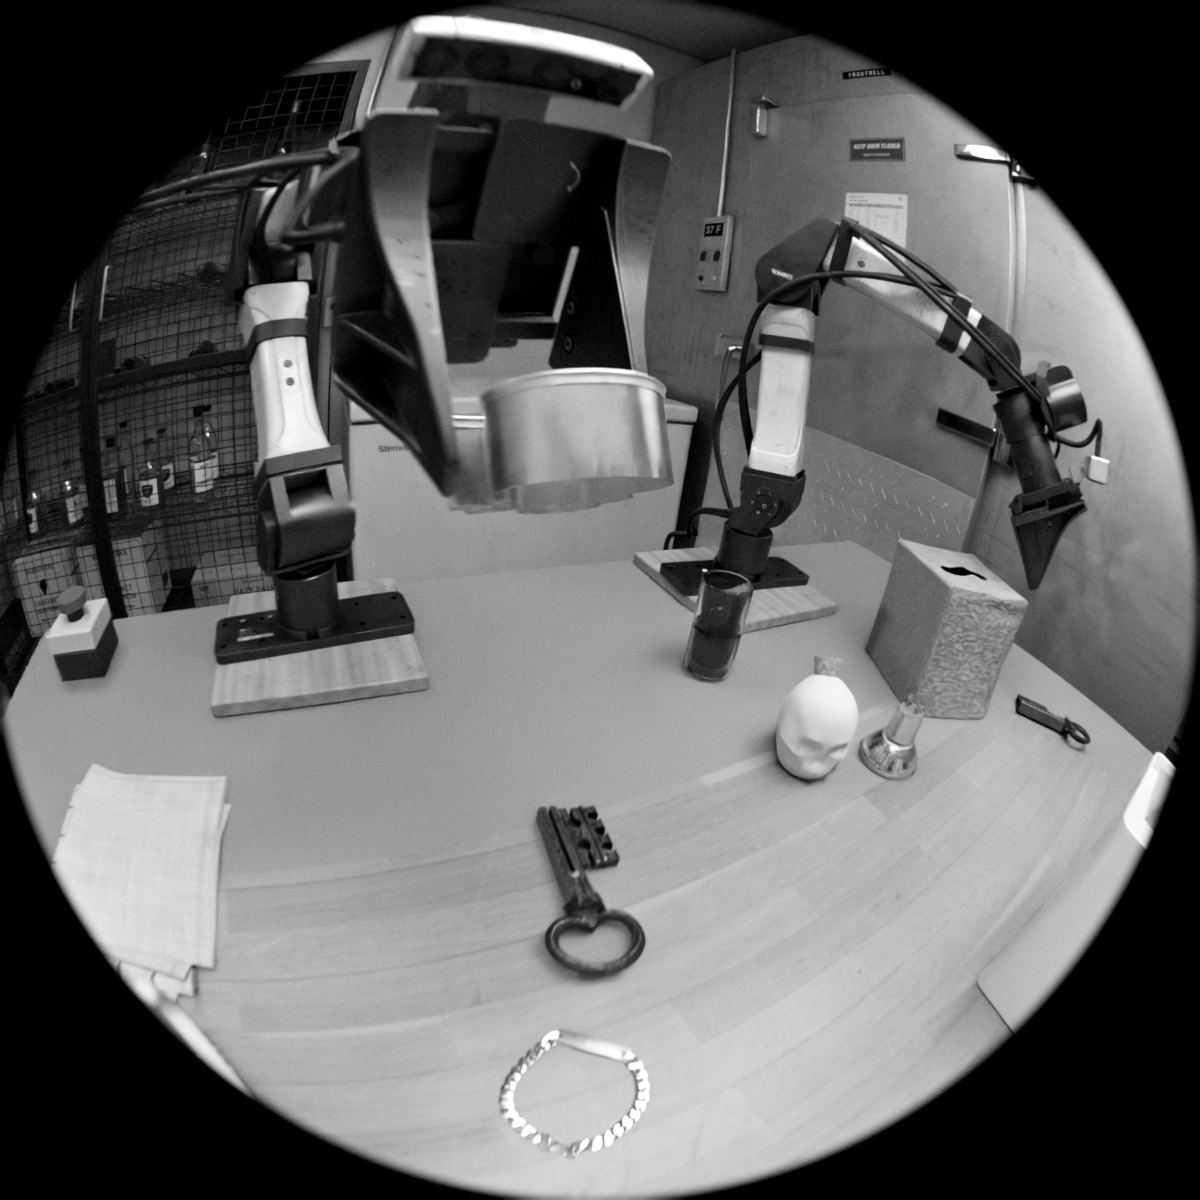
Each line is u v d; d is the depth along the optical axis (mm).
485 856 317
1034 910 257
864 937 269
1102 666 760
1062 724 458
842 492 1374
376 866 293
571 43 112
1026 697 518
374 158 107
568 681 497
